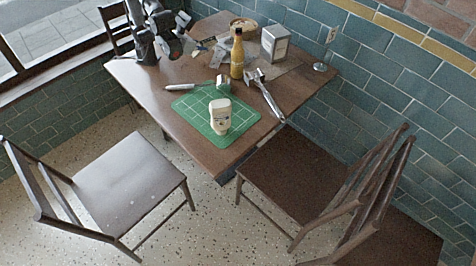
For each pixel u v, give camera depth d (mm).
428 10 702
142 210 958
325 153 1159
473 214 947
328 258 873
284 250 1300
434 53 761
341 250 750
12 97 1195
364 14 872
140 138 1175
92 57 1416
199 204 1448
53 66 1361
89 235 731
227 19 1345
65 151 1629
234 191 1508
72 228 651
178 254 1267
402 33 808
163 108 916
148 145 1152
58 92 1428
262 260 1265
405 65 865
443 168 964
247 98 963
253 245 1313
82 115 1663
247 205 1455
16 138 1369
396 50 860
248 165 1106
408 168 1110
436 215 1117
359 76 1047
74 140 1689
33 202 570
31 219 1317
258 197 1489
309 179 1072
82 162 1583
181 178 1054
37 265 1164
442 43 724
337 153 1441
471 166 857
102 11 1236
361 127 1199
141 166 1081
